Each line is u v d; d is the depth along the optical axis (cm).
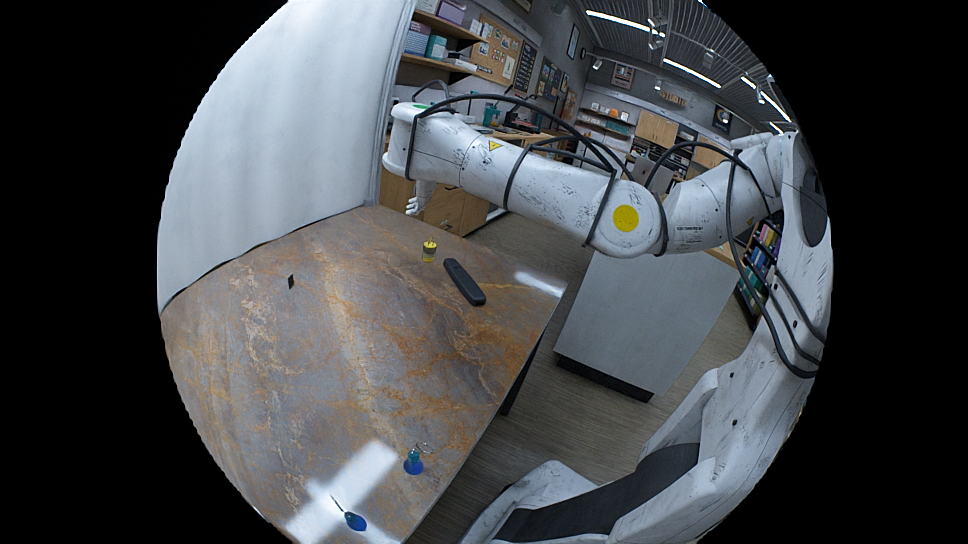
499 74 309.7
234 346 44.5
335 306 64.3
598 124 698.5
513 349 66.3
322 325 58.3
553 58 431.1
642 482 30.5
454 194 212.5
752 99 376.3
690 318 121.3
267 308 56.7
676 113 609.8
